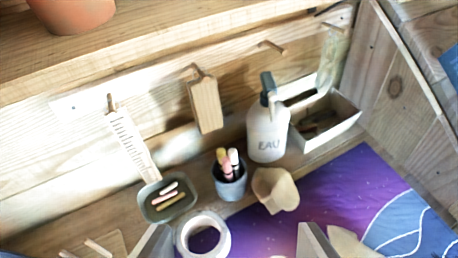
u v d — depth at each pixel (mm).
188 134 622
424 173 603
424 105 539
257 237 544
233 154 518
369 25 587
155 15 272
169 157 639
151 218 566
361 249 513
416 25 541
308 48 643
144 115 519
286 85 693
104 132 493
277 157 666
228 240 503
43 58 223
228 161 506
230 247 529
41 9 222
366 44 618
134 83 436
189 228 531
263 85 507
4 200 460
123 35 246
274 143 617
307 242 103
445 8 594
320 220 569
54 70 216
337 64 750
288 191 608
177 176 625
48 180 492
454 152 511
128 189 613
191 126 610
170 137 597
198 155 692
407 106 580
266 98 531
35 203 506
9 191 454
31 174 458
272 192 595
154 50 257
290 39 559
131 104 487
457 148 510
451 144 511
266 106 541
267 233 550
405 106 586
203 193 612
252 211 583
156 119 542
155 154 607
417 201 593
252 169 656
